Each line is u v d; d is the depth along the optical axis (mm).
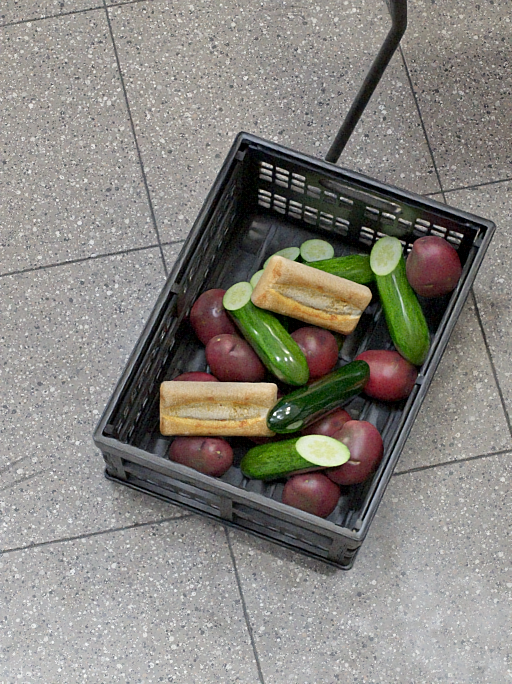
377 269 2260
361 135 2426
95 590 2232
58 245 2371
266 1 2487
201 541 2253
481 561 2250
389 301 2247
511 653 2215
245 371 2225
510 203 2399
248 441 2291
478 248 2160
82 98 2437
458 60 2463
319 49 2465
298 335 2243
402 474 2283
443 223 2171
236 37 2469
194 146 2418
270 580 2239
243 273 2361
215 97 2440
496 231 2386
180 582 2237
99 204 2390
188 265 2146
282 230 2380
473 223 2162
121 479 2258
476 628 2224
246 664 2206
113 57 2457
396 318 2245
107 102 2436
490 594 2237
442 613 2229
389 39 2018
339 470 2172
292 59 2460
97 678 2199
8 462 2280
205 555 2248
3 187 2396
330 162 2160
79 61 2454
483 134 2429
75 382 2314
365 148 2420
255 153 2189
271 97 2441
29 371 2318
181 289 2142
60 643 2211
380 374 2252
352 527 2259
